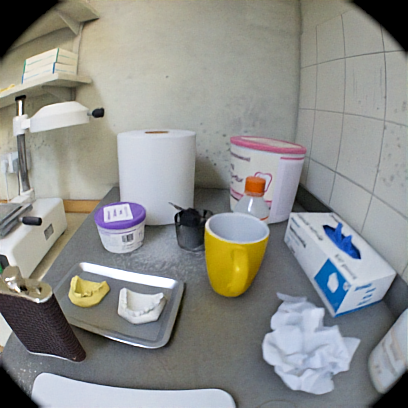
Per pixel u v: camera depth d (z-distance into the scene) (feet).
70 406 0.432
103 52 1.866
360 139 1.304
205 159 2.470
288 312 0.917
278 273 1.298
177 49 1.944
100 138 2.284
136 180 1.616
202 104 2.222
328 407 0.508
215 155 2.458
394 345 0.517
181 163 1.653
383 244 1.094
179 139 1.564
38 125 1.378
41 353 0.628
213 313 1.015
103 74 1.983
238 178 1.847
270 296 1.124
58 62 1.408
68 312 0.888
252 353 0.806
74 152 2.316
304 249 1.332
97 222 1.301
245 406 0.577
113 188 2.457
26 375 0.502
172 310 0.969
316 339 0.742
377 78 0.976
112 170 2.447
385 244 1.075
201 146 2.409
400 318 0.559
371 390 0.510
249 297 1.118
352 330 0.853
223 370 0.731
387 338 0.586
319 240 1.219
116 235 1.314
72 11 1.254
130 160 1.572
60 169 2.379
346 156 1.501
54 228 1.878
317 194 1.982
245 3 1.702
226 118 2.297
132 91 2.105
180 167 1.659
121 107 2.167
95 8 1.570
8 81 1.755
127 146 1.542
